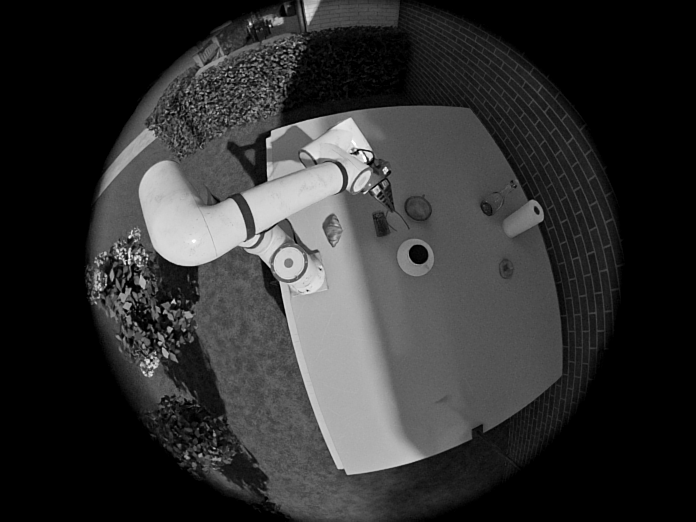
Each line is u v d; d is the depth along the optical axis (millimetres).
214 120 1786
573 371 669
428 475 1227
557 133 583
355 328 793
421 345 772
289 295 827
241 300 1651
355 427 699
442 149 967
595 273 565
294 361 1543
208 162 2000
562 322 846
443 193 908
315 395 738
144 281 876
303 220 889
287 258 619
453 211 888
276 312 1629
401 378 746
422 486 1184
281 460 1303
